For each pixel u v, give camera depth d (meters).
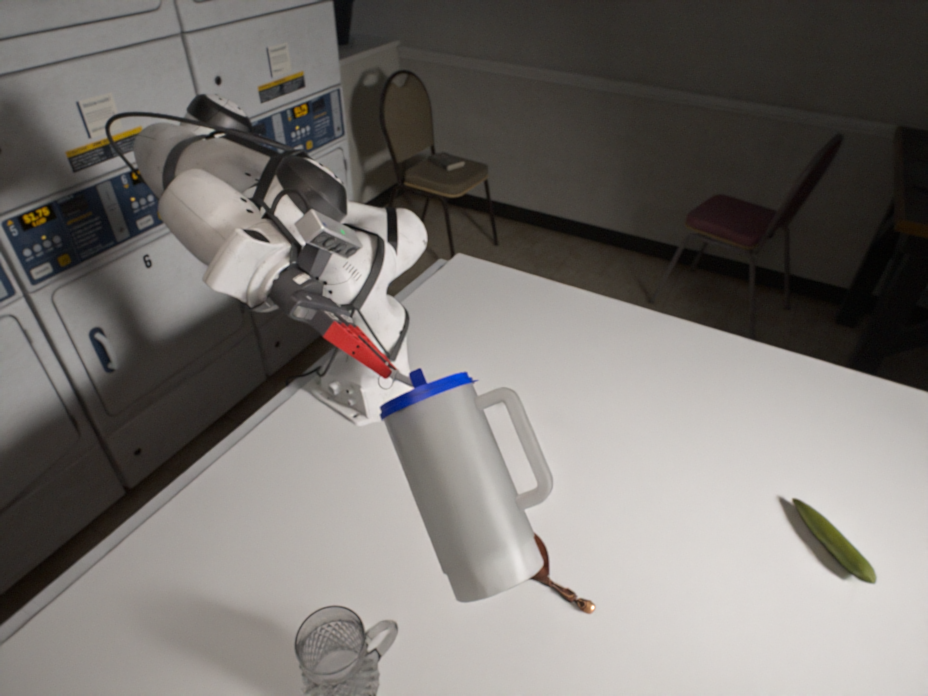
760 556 0.997
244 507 1.053
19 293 1.594
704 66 2.900
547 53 3.217
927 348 2.925
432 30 3.452
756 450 1.178
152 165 0.864
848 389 1.321
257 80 2.053
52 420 1.775
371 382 1.169
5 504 1.689
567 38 3.127
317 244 0.624
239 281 0.612
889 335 2.226
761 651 0.876
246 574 0.955
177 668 0.843
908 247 2.008
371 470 1.121
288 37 2.112
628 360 1.383
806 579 0.966
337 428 1.202
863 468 1.147
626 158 3.321
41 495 1.835
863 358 2.318
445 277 1.643
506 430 1.206
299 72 2.207
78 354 1.804
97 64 1.585
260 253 0.610
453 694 0.823
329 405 1.244
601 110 3.244
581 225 3.670
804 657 0.871
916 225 1.915
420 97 3.249
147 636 0.876
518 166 3.661
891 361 2.842
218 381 2.343
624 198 3.451
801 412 1.262
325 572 0.960
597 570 0.972
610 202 3.505
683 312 3.121
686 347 1.425
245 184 0.872
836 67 2.659
